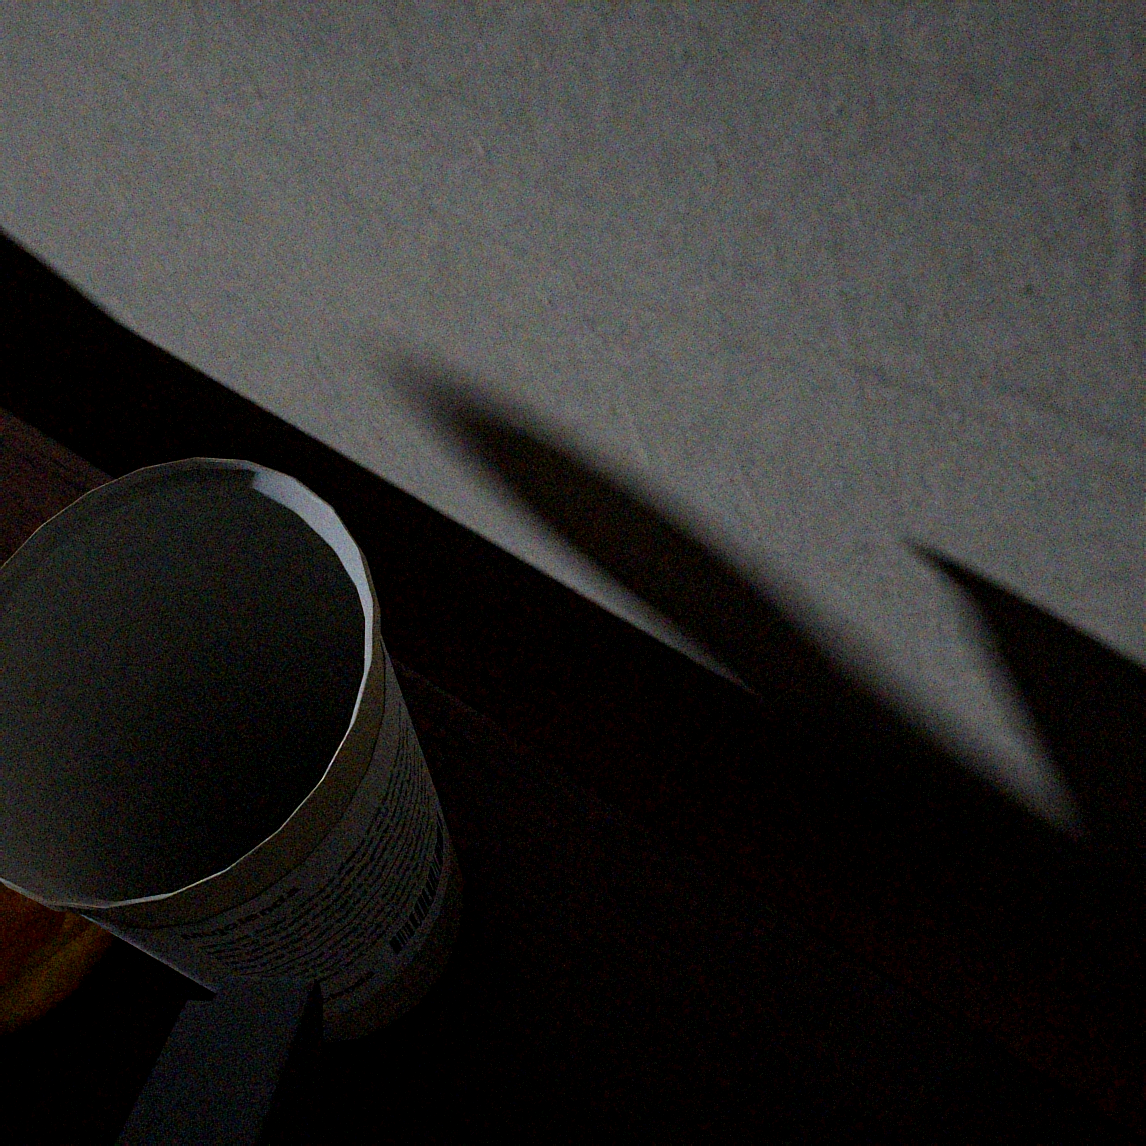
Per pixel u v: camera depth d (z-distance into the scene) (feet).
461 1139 1.438
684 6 0.965
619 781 2.112
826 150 0.980
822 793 1.718
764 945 1.452
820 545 1.335
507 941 1.502
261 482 1.312
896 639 1.371
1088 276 0.921
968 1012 1.932
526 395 1.466
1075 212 0.891
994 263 0.961
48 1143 1.515
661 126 1.062
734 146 1.030
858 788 1.649
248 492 1.320
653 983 1.458
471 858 1.543
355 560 1.264
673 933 1.473
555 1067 1.446
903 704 1.451
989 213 0.933
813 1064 1.401
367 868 1.299
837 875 1.869
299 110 1.343
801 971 1.436
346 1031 1.468
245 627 1.433
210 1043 0.342
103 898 1.358
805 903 2.009
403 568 2.025
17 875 1.214
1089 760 1.319
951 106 0.891
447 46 1.145
